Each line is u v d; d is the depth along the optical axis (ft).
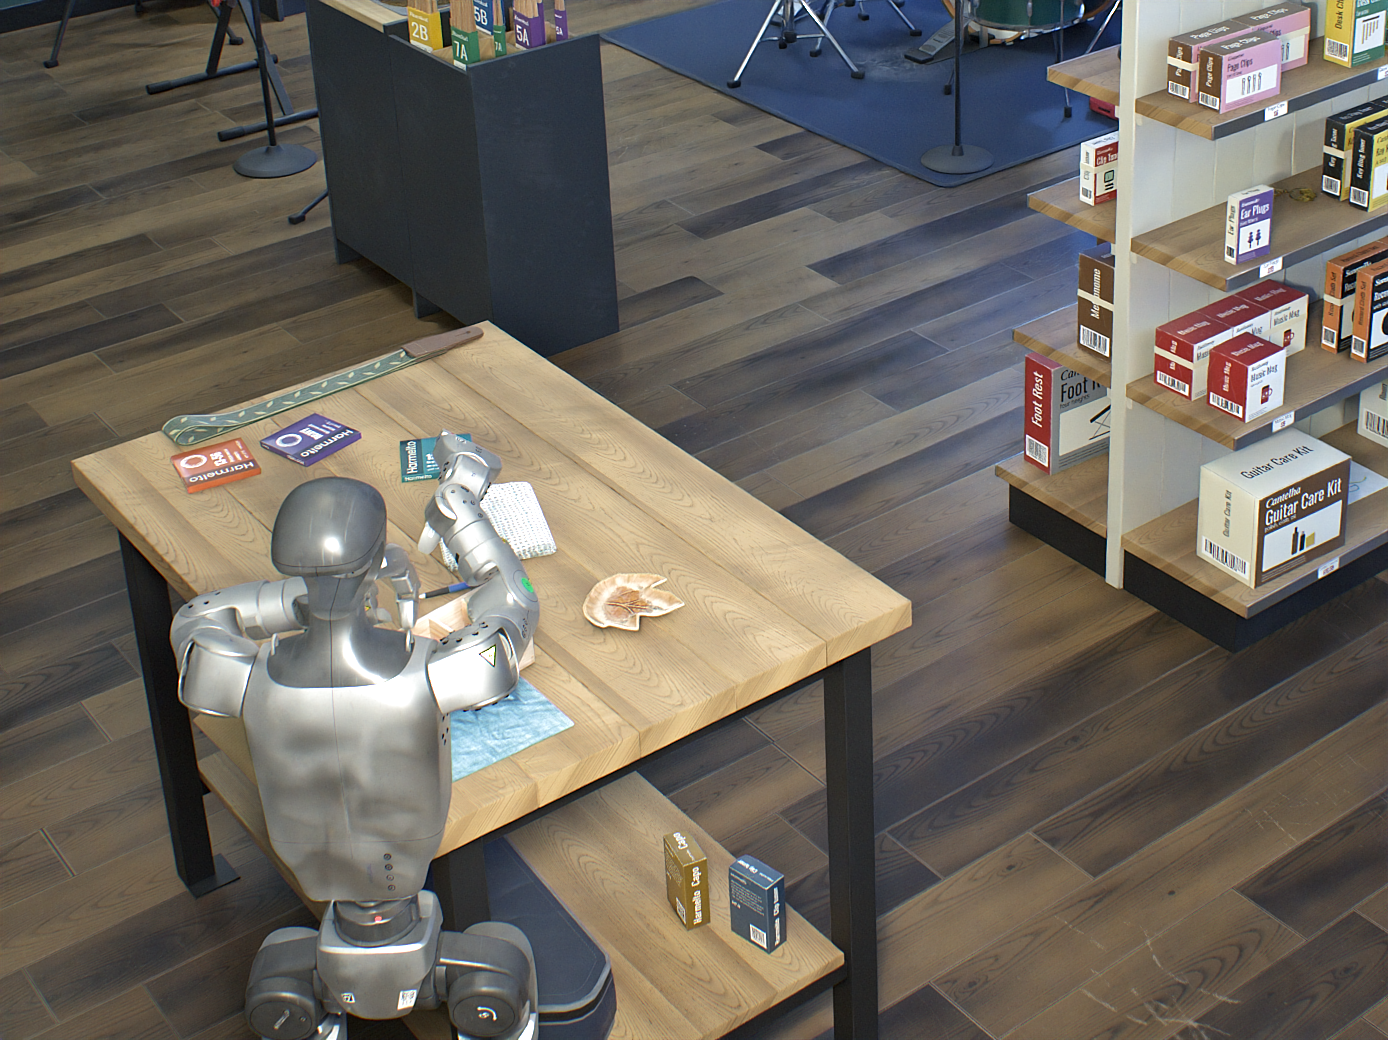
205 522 10.540
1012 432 16.474
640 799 11.546
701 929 10.625
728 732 13.177
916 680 13.610
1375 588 14.410
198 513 10.619
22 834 12.484
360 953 7.961
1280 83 13.290
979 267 19.212
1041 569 14.731
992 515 15.386
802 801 12.563
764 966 10.381
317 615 7.505
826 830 12.323
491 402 11.595
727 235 20.004
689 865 10.480
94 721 13.454
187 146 22.467
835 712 9.961
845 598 9.783
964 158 21.356
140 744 13.228
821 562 10.062
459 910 8.772
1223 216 13.742
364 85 18.197
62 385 17.616
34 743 13.266
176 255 19.932
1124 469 14.125
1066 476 15.019
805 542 10.224
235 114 23.301
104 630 14.368
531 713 9.056
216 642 7.665
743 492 10.660
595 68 17.293
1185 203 13.717
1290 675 13.551
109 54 25.257
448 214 17.547
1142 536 14.284
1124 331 13.749
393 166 18.157
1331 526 13.958
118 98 23.866
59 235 20.430
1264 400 13.416
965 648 13.912
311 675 7.485
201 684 7.625
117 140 22.682
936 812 12.441
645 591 9.800
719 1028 10.038
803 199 20.733
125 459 11.132
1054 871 11.956
